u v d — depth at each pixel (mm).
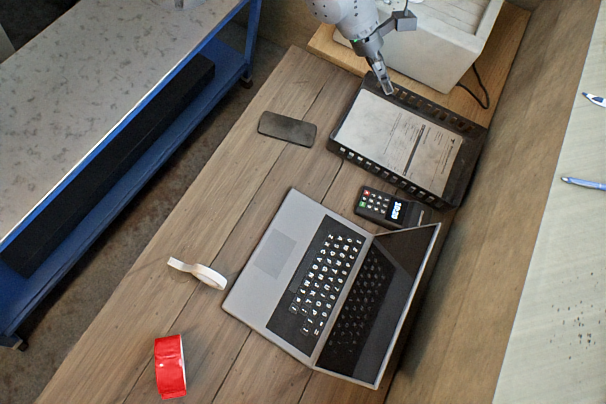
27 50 1415
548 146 848
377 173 1159
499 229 858
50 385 914
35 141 1262
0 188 1190
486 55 1398
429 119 1268
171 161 2003
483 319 734
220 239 1078
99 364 936
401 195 1156
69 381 919
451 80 1253
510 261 751
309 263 1042
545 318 651
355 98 1291
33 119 1296
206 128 2094
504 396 599
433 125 1254
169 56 1431
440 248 1092
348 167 1188
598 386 610
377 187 1163
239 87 2216
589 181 753
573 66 937
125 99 1344
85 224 1625
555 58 1065
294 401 920
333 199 1141
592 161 783
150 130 1712
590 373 618
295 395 925
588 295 670
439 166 1192
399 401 872
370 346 816
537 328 643
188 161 2007
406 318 1010
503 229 841
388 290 881
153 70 1401
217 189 1140
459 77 1232
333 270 1036
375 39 1111
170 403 908
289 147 1209
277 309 991
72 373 926
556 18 1223
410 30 1093
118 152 1660
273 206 1125
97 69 1393
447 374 749
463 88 1332
